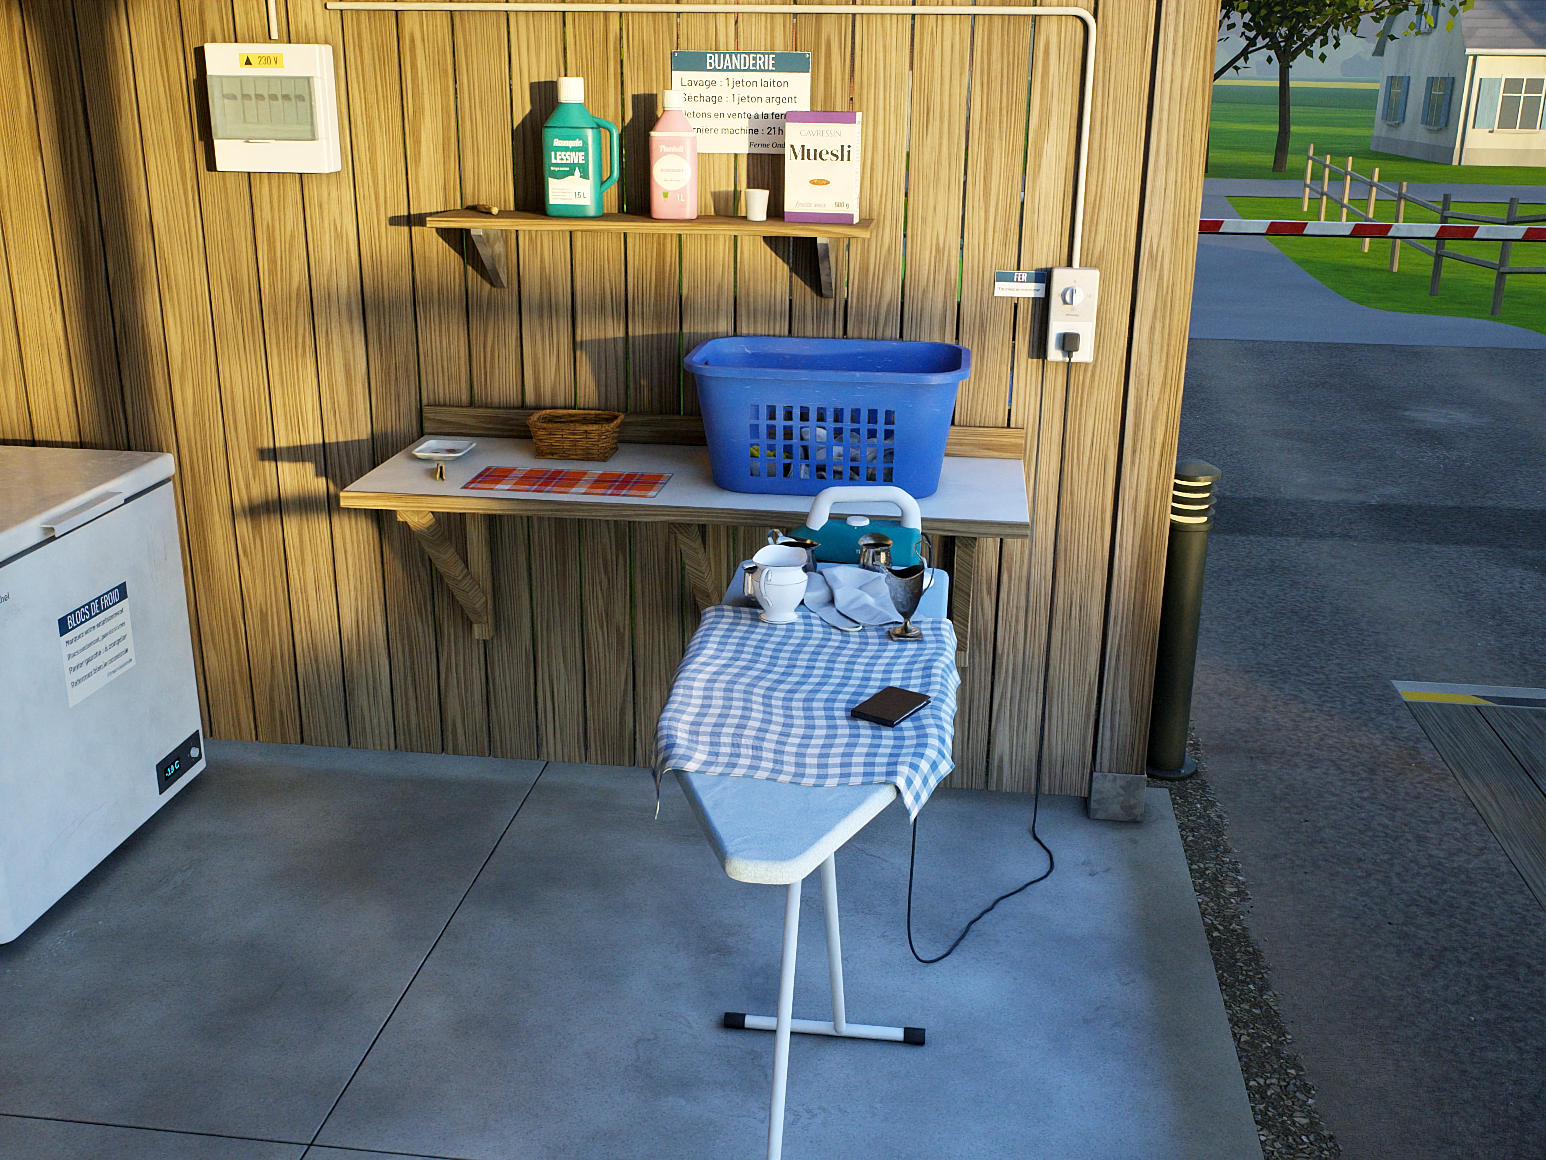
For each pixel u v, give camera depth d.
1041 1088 2.744
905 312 3.403
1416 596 5.359
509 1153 2.565
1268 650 4.844
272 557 3.792
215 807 3.739
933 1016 2.949
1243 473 6.968
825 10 3.207
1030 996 3.016
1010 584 3.572
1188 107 3.192
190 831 3.621
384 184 3.460
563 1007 2.964
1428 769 4.030
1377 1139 2.631
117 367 3.686
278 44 3.307
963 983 3.056
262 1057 2.805
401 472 3.288
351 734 3.923
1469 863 3.553
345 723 3.916
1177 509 3.769
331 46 3.377
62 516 3.163
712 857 3.530
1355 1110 2.704
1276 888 3.435
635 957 3.132
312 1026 2.896
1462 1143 2.624
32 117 3.514
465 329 3.544
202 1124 2.627
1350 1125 2.665
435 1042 2.853
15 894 3.093
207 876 3.423
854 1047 2.853
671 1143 2.594
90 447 3.761
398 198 3.466
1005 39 3.196
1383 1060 2.841
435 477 3.251
